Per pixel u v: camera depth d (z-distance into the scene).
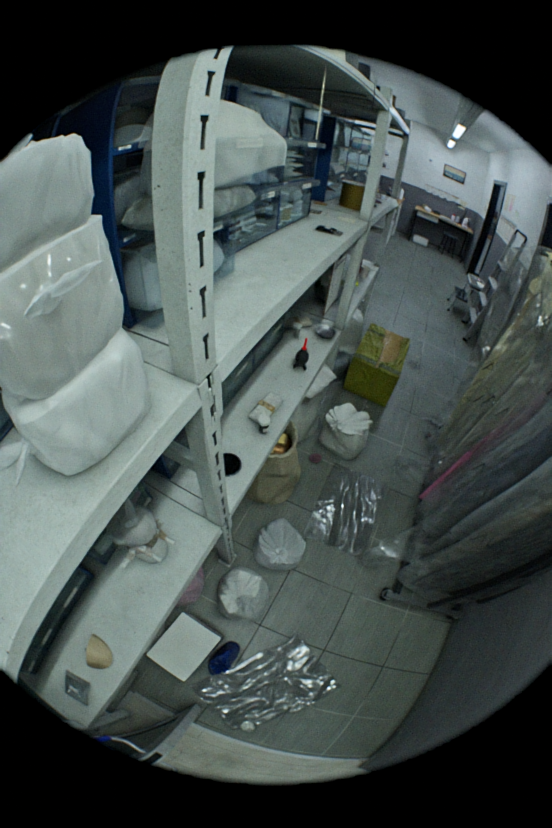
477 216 4.251
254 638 1.260
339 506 1.760
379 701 1.002
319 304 1.920
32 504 0.335
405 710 0.928
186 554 0.940
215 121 0.222
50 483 0.360
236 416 1.312
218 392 0.569
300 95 0.880
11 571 0.264
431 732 0.554
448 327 3.146
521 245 1.927
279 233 0.975
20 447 0.386
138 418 0.415
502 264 2.421
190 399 0.491
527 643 0.570
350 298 1.597
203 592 1.392
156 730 0.680
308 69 0.413
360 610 1.375
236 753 0.740
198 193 0.312
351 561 1.553
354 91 0.641
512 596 0.918
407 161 4.214
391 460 1.983
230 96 0.417
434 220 4.564
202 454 0.669
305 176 1.016
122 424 0.379
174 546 0.952
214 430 0.633
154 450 0.443
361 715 0.946
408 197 4.838
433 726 0.603
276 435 1.269
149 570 0.887
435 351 2.804
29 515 0.324
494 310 2.706
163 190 0.270
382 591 1.414
